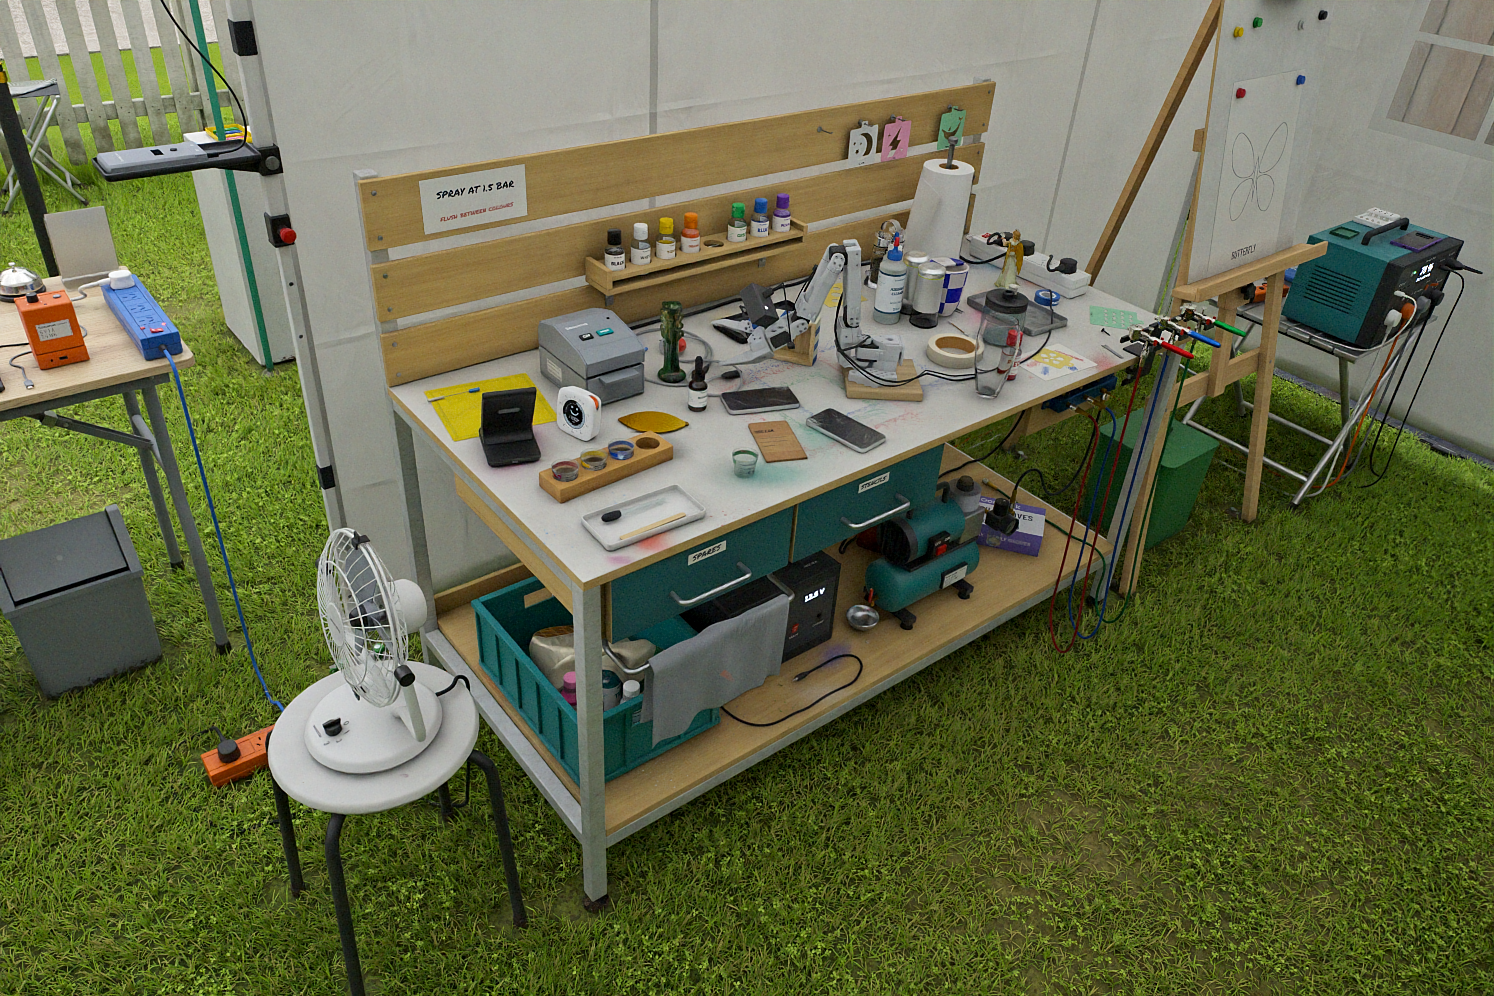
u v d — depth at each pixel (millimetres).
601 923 1913
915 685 2444
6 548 2124
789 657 2203
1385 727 2435
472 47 1921
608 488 1686
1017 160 3034
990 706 2385
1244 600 2777
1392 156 3223
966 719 2356
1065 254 3410
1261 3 2268
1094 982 1876
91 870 1931
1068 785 2242
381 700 1664
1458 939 1979
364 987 1790
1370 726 2439
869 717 2348
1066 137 3125
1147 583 2825
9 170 4597
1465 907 2054
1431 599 2828
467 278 1891
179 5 4745
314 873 1961
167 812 2044
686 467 1749
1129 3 3015
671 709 1697
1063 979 1877
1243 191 2463
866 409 1942
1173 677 2533
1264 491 3232
